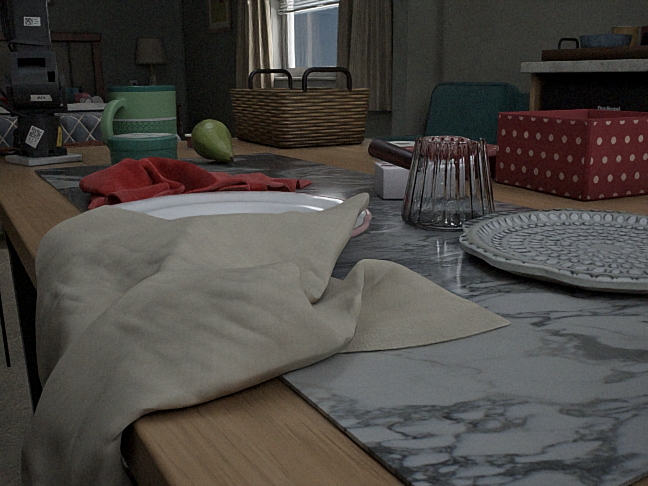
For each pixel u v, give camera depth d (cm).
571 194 66.1
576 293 37.1
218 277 28.9
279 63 485.2
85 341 30.0
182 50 640.5
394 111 331.4
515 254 42.9
